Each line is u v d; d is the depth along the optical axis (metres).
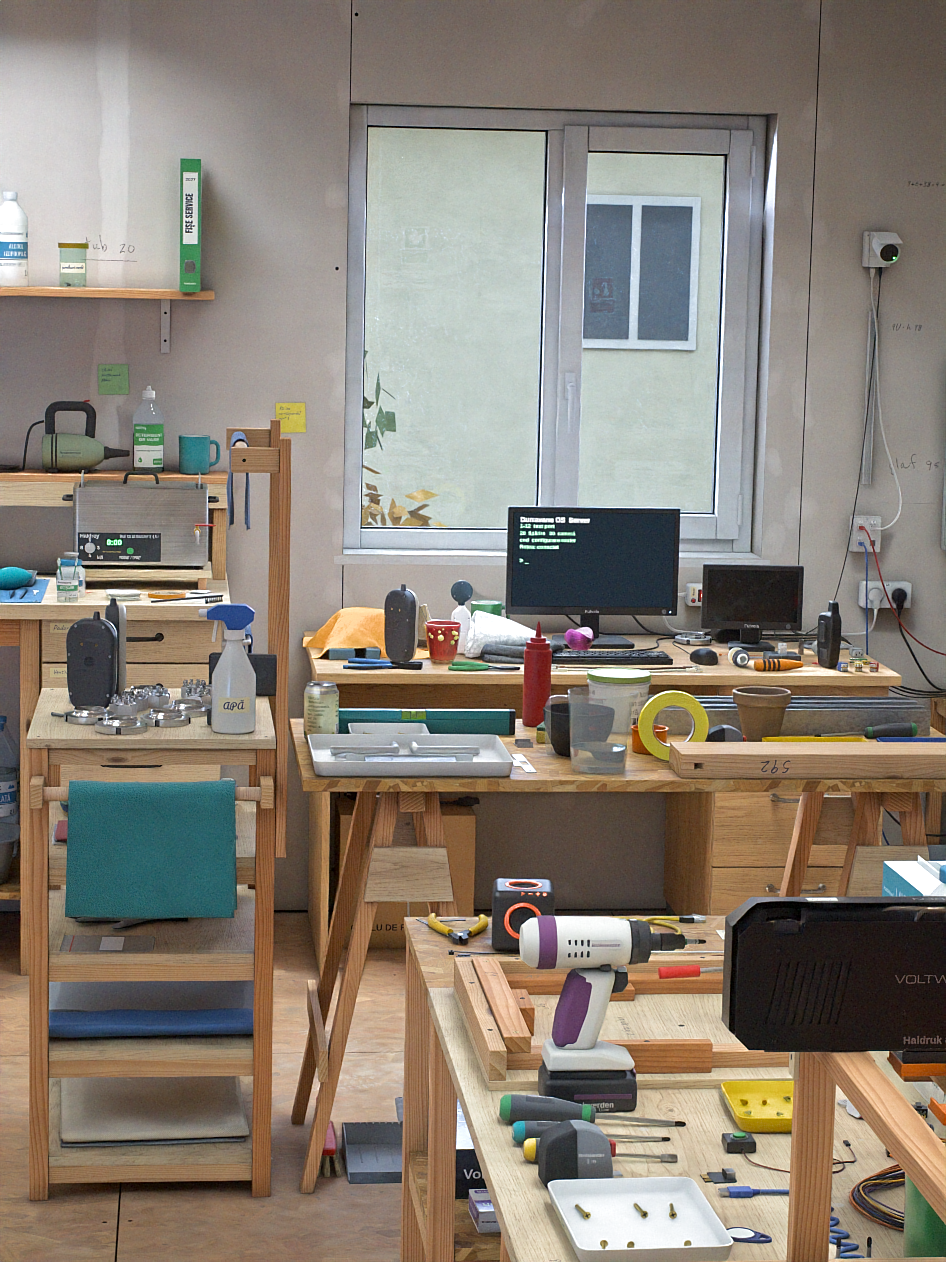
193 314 6.809
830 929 2.241
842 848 6.504
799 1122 2.371
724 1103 3.012
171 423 6.843
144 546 6.505
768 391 6.995
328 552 6.933
